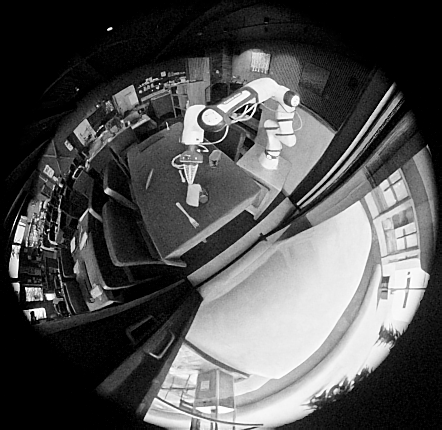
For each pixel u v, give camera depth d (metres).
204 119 0.289
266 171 0.864
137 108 1.830
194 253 1.337
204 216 0.697
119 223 0.594
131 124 1.364
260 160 0.884
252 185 0.772
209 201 0.729
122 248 0.508
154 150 0.922
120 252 0.475
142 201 0.731
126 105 4.272
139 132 1.371
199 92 1.325
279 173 0.864
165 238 0.648
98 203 0.680
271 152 0.733
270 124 0.568
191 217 0.694
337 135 0.432
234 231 1.431
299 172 1.136
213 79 2.201
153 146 0.949
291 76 0.804
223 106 0.267
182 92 1.435
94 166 0.970
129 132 1.087
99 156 0.935
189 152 0.455
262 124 1.106
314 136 0.659
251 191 0.756
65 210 0.766
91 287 0.412
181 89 1.341
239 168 0.821
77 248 0.525
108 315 0.131
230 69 1.605
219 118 0.288
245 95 0.242
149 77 1.464
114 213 0.583
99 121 1.481
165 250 0.624
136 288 1.114
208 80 1.539
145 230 0.944
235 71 1.640
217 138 0.959
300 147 0.905
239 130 0.739
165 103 2.260
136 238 0.717
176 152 0.890
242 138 0.781
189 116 0.341
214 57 1.063
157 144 0.956
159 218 0.690
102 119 1.541
